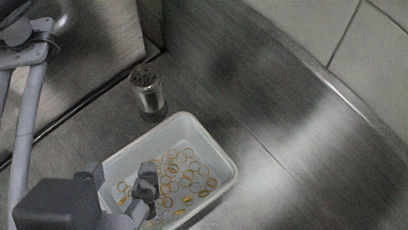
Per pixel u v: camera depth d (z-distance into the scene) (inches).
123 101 24.21
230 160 18.80
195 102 24.24
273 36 14.24
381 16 9.46
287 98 16.30
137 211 6.94
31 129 9.99
